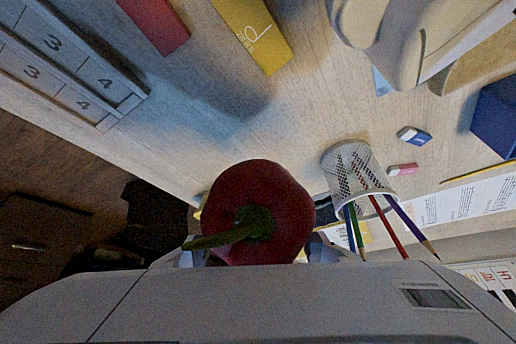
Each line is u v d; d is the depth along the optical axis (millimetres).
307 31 191
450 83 206
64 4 172
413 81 86
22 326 75
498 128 248
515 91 226
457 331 72
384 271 97
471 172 379
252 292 86
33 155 1048
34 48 191
